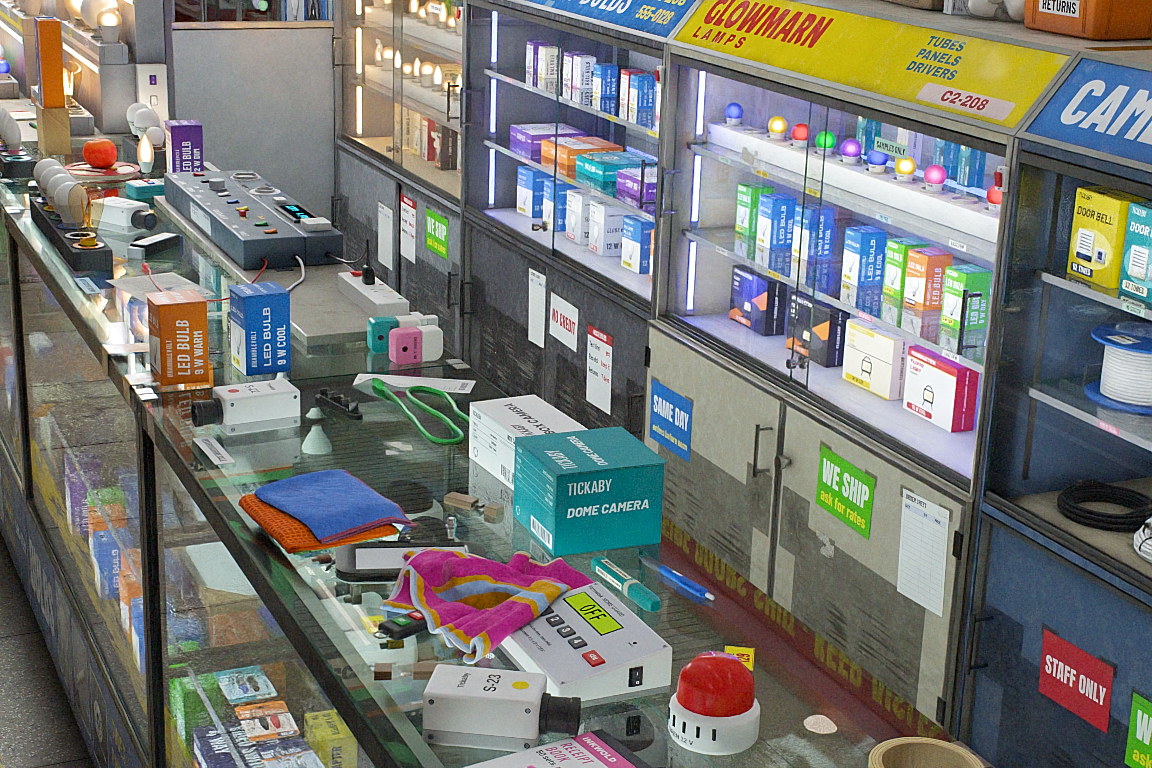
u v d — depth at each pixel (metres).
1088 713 3.104
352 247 6.616
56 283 3.186
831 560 3.741
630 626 1.788
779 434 3.883
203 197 3.532
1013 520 3.204
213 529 2.210
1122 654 3.011
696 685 1.640
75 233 3.361
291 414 2.463
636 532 2.103
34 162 4.018
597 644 1.764
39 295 3.431
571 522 2.065
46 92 4.239
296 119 6.575
